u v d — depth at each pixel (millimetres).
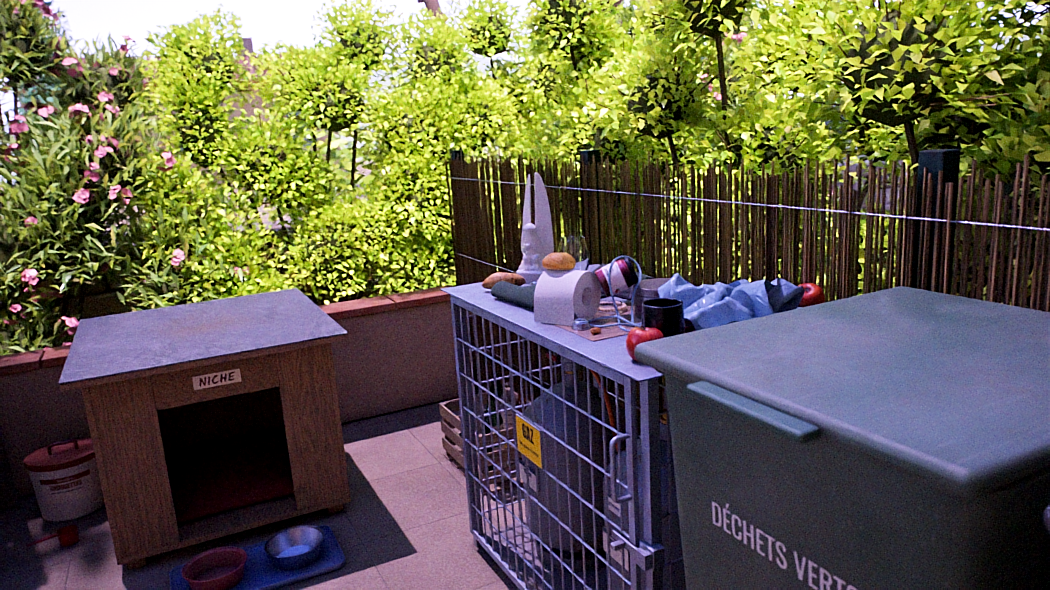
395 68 3812
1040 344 929
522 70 3924
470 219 3282
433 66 3884
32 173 3006
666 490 1549
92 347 2294
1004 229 1235
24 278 2999
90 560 2276
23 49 3088
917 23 1625
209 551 2172
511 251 2959
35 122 3061
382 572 2119
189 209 3256
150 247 3283
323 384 2342
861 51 1774
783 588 895
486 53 4196
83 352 2243
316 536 2257
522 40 4110
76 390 2756
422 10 3867
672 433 1041
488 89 3947
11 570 2247
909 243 1393
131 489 2139
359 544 2274
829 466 787
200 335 2358
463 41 3948
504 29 4081
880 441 697
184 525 2322
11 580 2195
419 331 3333
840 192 1512
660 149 3390
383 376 3292
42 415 2720
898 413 749
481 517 2206
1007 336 968
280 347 2202
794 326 1071
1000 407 748
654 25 3375
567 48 3012
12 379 2658
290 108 3542
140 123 3123
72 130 3102
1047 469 679
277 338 2265
